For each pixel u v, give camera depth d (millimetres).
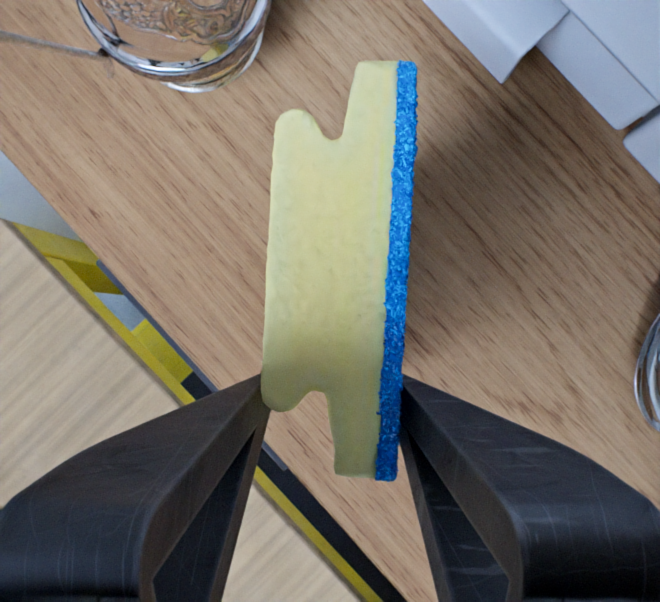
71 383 448
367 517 246
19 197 517
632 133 225
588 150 248
